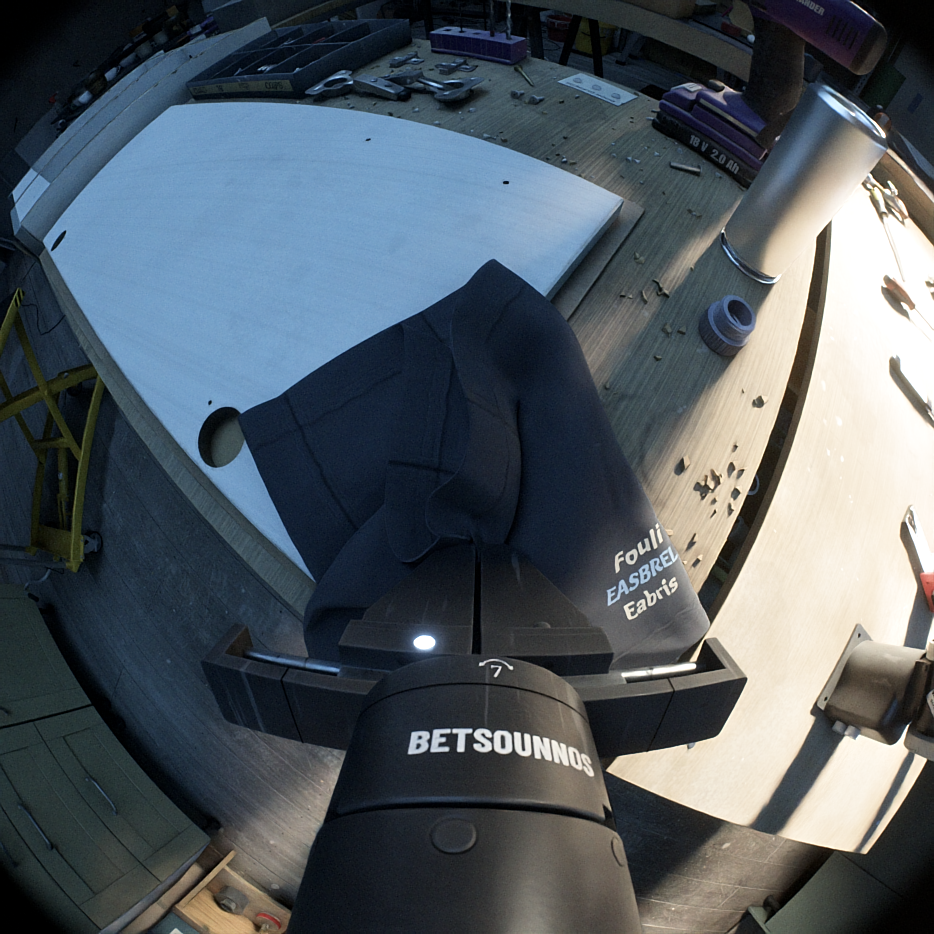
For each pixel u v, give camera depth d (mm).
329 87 283
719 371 210
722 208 239
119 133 305
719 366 211
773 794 211
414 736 58
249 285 214
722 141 222
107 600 992
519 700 67
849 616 241
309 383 192
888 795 172
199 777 858
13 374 1281
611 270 227
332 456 180
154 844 504
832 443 275
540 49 703
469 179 222
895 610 234
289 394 188
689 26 382
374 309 203
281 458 176
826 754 212
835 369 290
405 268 208
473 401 153
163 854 492
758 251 200
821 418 281
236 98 328
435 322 198
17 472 1135
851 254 322
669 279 225
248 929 570
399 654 93
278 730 90
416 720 62
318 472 177
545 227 211
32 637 725
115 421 1126
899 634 227
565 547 169
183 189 251
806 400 285
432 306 200
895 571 243
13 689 500
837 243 325
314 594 158
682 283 224
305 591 197
